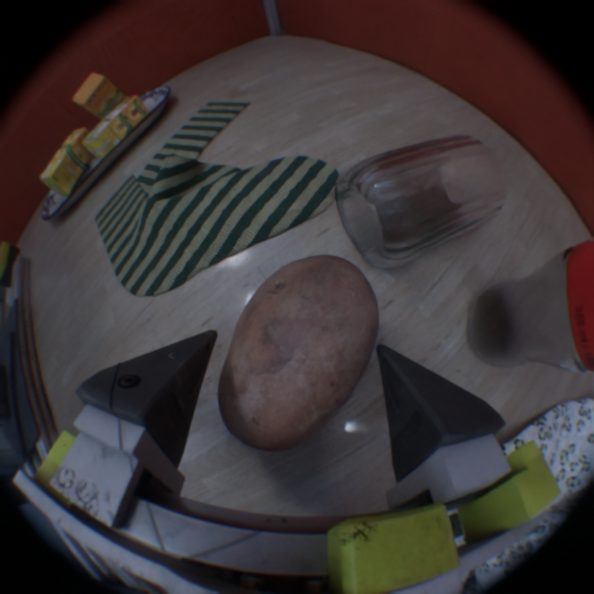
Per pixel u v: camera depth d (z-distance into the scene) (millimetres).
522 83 89
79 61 116
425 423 51
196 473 123
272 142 179
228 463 123
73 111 192
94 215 198
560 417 84
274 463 121
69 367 156
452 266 135
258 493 116
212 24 211
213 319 147
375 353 130
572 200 125
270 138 181
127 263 166
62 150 172
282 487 116
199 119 204
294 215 154
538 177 141
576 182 106
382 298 137
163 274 157
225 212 157
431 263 137
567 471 59
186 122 212
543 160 135
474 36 84
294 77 212
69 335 165
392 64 210
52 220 227
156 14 131
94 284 172
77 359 157
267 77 220
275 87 209
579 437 66
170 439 53
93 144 180
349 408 124
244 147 182
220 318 147
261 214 155
